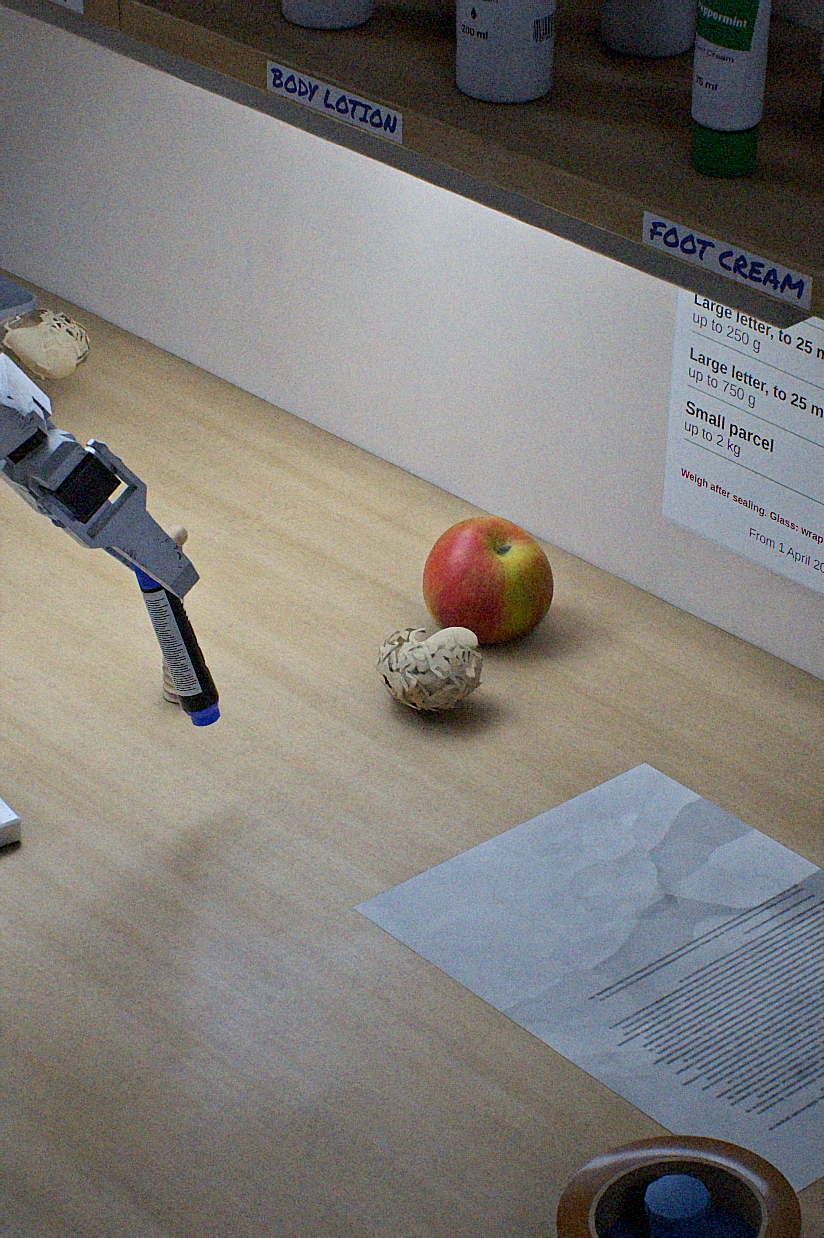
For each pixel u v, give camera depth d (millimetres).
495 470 1937
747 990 1532
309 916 1581
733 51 1409
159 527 1568
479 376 1917
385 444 2009
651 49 1571
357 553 1904
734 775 1698
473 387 1925
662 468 1825
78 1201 1393
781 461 1748
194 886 1602
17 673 1779
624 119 1505
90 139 2129
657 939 1567
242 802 1669
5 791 1675
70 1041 1491
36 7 1742
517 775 1695
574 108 1516
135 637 1815
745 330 1733
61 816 1655
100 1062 1478
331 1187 1403
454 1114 1448
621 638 1821
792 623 1791
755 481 1769
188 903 1589
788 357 1716
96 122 2117
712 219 1401
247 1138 1432
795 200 1421
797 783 1692
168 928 1570
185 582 1581
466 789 1682
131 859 1622
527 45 1503
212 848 1632
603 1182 1328
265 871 1614
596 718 1746
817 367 1702
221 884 1604
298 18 1605
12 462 1555
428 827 1651
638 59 1576
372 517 1944
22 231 2229
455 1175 1411
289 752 1712
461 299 1904
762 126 1499
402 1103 1455
